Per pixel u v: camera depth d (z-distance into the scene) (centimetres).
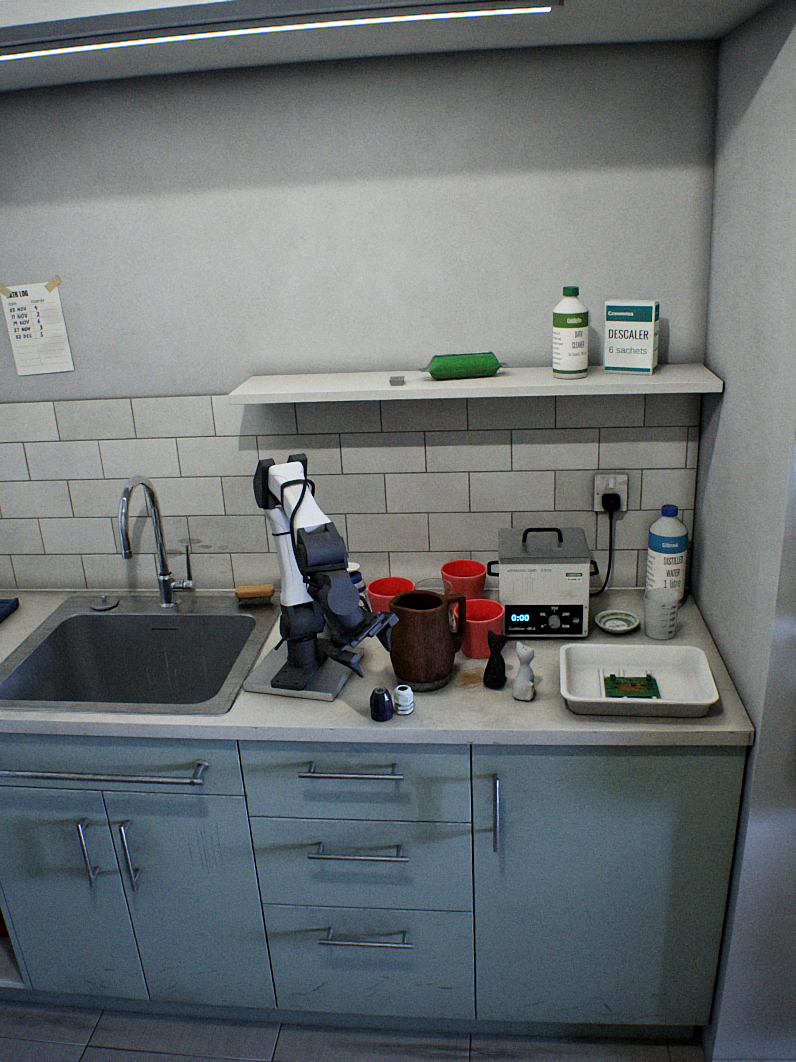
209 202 193.1
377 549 217.7
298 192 190.5
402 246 192.3
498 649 172.3
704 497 196.2
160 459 215.2
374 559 218.7
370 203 189.8
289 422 208.5
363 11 132.8
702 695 166.0
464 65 178.0
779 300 140.1
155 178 192.4
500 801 169.5
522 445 204.6
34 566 229.6
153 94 186.1
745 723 158.3
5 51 139.9
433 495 211.2
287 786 173.5
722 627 180.8
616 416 199.9
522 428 203.2
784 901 166.4
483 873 176.3
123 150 190.9
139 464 216.2
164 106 186.8
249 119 186.1
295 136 186.4
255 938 189.2
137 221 196.1
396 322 198.4
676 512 197.2
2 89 185.0
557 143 181.5
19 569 230.4
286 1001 195.4
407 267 193.8
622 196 183.9
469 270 192.7
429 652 171.0
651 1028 195.3
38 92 188.1
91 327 206.0
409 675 173.3
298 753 170.4
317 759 170.4
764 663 151.3
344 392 184.8
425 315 197.1
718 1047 182.1
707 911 174.2
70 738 175.1
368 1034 202.9
